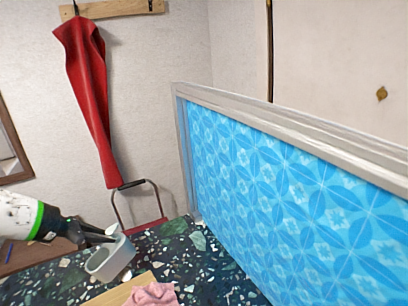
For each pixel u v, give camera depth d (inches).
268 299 22.81
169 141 50.00
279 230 18.08
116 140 44.14
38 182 38.77
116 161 45.73
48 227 17.01
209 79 48.90
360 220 10.55
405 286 8.92
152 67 42.14
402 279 8.97
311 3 21.73
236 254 28.10
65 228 19.08
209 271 27.74
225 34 39.60
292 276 17.60
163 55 42.22
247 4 31.42
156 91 44.40
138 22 37.45
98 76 36.82
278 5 26.24
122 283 26.12
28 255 33.78
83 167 42.62
